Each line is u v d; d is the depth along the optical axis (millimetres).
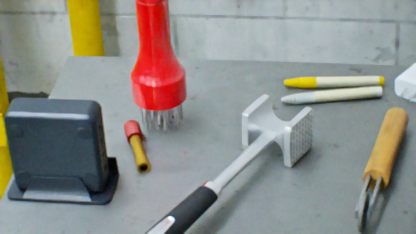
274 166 1172
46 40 2154
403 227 1079
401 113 1198
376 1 2011
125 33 2121
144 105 1208
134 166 1185
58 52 2165
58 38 2148
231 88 1302
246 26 2077
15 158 1129
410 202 1110
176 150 1205
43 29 2141
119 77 1335
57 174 1133
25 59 2184
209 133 1229
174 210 1060
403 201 1112
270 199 1127
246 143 1185
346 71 1320
